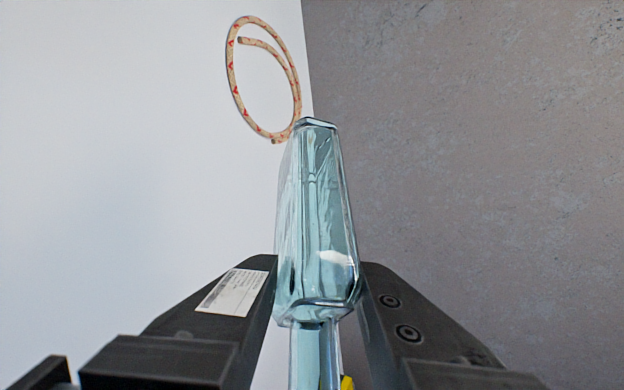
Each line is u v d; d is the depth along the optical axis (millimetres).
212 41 398
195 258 361
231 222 421
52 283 232
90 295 256
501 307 556
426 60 534
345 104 638
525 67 461
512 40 463
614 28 401
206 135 383
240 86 449
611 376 487
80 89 254
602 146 433
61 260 238
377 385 87
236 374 69
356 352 772
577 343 503
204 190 377
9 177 211
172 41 340
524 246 514
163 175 324
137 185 297
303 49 648
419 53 538
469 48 495
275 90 539
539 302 520
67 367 69
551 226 487
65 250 240
